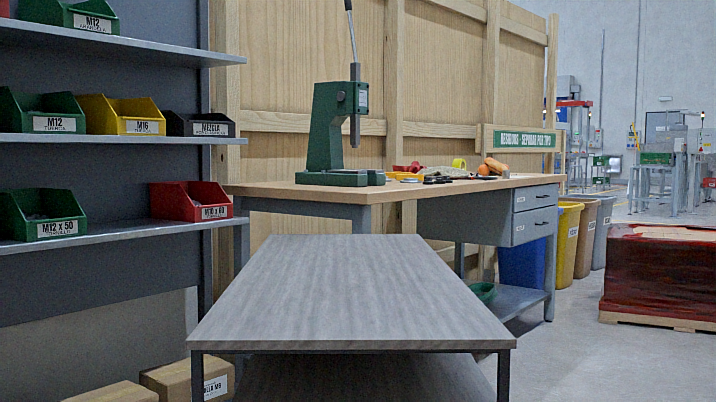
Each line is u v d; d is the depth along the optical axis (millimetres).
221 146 2535
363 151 3456
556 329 3510
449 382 1050
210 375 2055
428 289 1208
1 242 1586
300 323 970
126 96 2070
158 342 2397
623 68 17867
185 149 2274
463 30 4322
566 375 2797
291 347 888
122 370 2278
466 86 4403
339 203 2137
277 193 2267
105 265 2042
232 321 979
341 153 2493
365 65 3427
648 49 17436
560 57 18943
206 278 2360
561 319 3717
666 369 2879
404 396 990
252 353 917
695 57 16743
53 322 2060
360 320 988
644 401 2512
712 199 12548
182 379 1984
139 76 2105
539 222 3298
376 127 3463
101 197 2018
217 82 2525
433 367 1121
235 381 2522
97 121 1832
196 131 2008
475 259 4672
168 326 2431
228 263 2555
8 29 1533
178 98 2237
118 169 2061
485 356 3048
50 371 2061
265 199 2356
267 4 2807
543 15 19178
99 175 2008
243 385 1032
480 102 4596
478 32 4508
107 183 2032
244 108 2730
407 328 945
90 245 1996
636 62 17646
